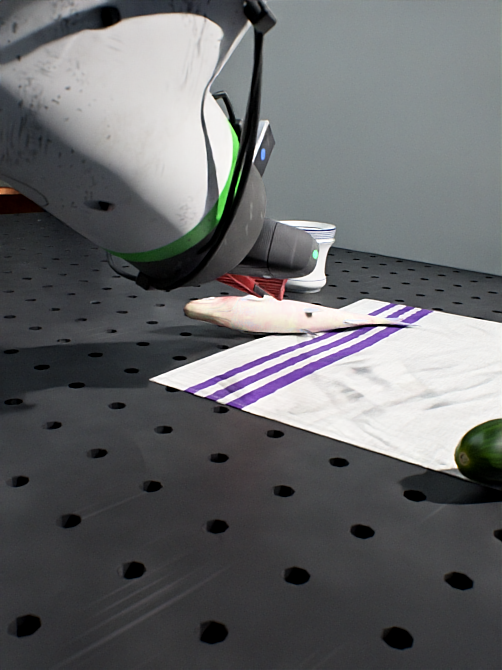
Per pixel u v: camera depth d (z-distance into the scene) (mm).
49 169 269
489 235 989
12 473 358
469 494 358
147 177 296
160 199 313
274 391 490
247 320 608
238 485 357
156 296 767
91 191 289
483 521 333
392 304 777
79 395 469
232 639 246
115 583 274
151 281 411
